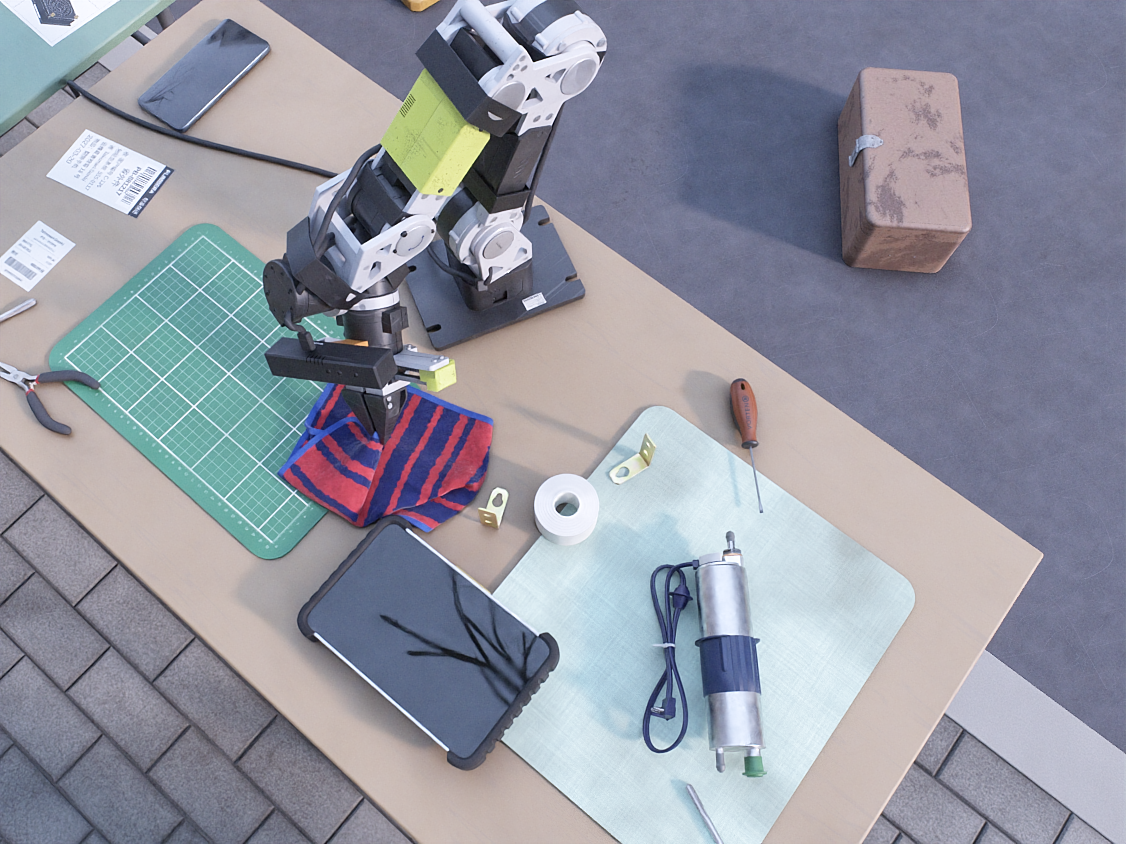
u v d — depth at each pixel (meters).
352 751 0.864
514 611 0.910
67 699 1.585
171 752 1.554
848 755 0.868
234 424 0.981
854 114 1.922
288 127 1.129
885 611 0.915
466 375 1.009
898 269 1.911
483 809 0.847
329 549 0.935
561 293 1.034
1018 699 1.600
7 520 1.700
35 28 1.182
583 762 0.859
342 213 0.846
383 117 1.136
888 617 0.912
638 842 0.835
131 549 0.933
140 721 1.572
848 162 1.938
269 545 0.933
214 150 1.115
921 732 0.876
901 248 1.839
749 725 0.817
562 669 0.890
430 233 0.819
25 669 1.600
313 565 0.929
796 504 0.955
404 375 0.899
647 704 0.873
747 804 0.848
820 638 0.904
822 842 0.840
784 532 0.943
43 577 1.666
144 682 1.597
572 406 0.996
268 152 1.115
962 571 0.934
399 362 0.879
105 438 0.977
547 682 0.886
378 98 1.147
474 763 0.818
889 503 0.960
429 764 0.861
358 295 0.829
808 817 0.848
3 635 1.623
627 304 1.044
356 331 0.878
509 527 0.946
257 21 1.191
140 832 1.507
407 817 0.844
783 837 0.841
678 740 0.836
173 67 1.149
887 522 0.952
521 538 0.942
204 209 1.084
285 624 0.907
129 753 1.553
